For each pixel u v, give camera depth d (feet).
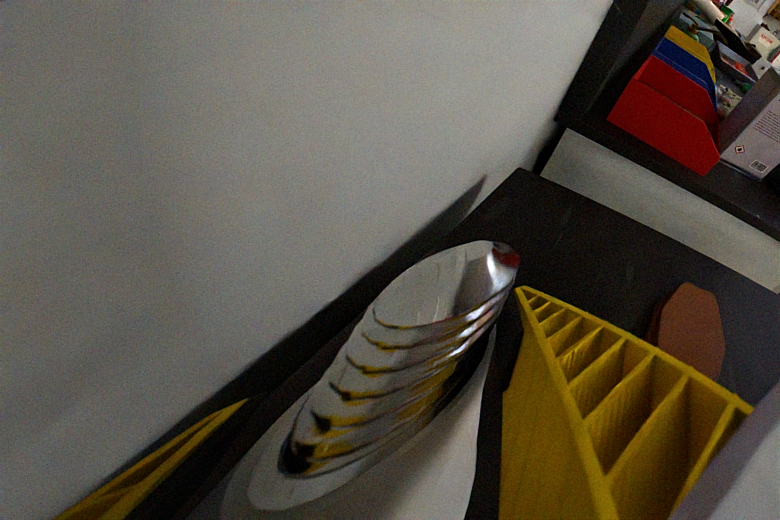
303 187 0.277
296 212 0.291
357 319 0.438
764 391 0.655
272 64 0.197
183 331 0.301
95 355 0.262
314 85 0.222
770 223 1.136
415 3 0.239
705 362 0.579
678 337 0.579
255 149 0.225
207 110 0.193
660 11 1.317
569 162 1.125
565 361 0.191
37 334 0.227
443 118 0.372
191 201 0.224
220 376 0.391
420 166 0.402
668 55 1.659
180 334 0.301
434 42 0.279
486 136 0.531
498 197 0.619
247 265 0.296
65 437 0.300
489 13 0.321
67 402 0.276
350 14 0.209
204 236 0.248
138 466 0.207
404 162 0.366
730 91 2.112
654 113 1.000
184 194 0.218
